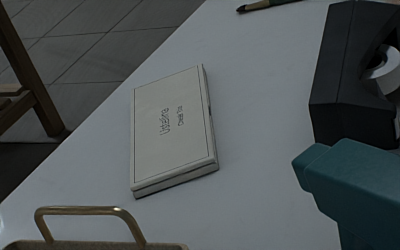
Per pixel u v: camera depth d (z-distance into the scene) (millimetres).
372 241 393
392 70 863
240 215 826
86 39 3463
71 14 3720
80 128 1065
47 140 2929
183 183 900
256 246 784
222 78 1041
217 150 925
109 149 1003
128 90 1099
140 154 942
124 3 3615
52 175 1002
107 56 3276
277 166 867
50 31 3654
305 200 811
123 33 3387
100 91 3074
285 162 867
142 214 882
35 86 2868
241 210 832
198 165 893
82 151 1021
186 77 1041
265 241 785
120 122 1043
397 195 368
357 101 813
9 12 3994
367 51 865
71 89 3164
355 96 818
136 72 1130
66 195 958
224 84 1029
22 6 3997
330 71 850
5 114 2799
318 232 770
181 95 1012
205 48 1117
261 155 891
